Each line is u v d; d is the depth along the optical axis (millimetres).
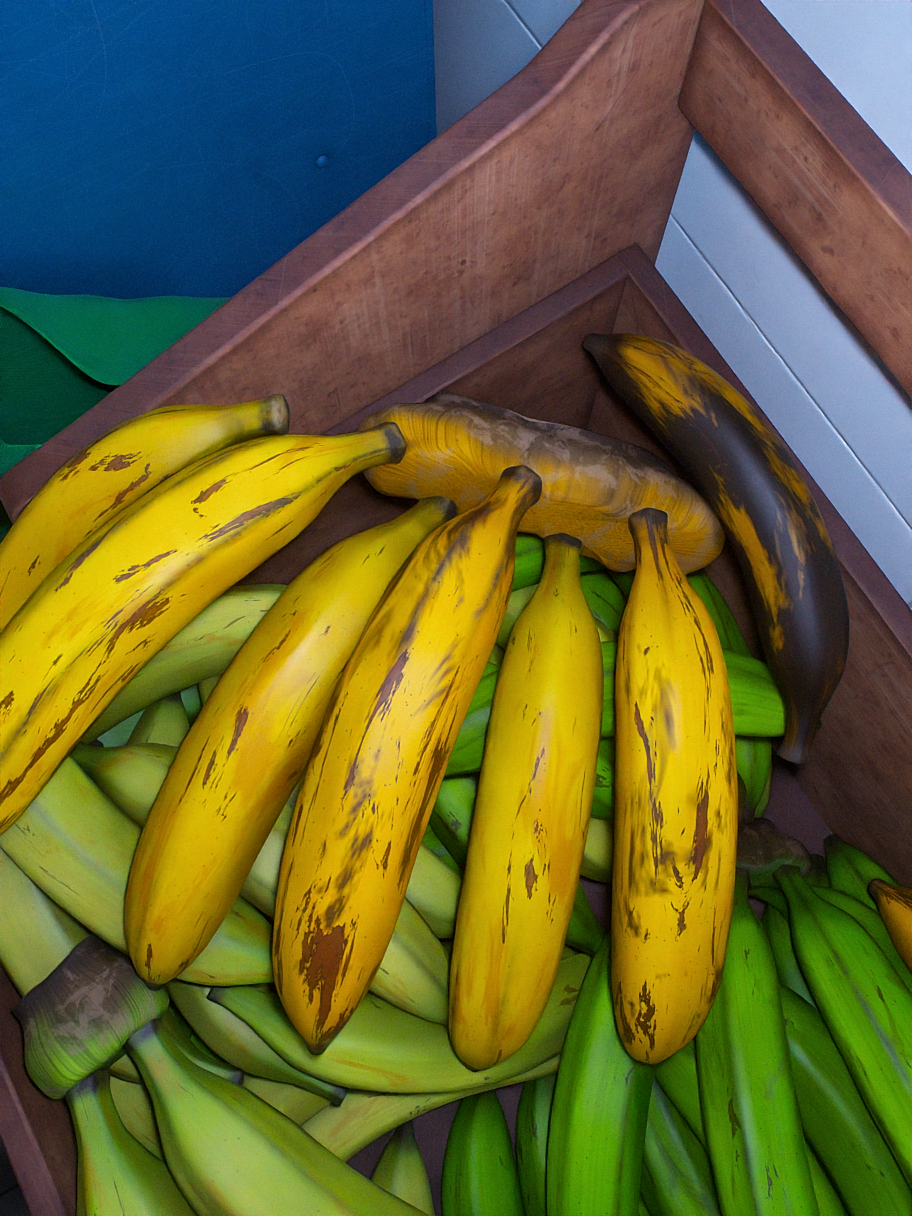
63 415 751
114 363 618
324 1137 541
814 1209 431
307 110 642
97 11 511
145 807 469
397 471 434
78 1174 434
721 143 407
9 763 366
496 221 428
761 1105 449
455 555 383
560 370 559
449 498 444
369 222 394
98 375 605
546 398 583
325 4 580
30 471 426
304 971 372
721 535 461
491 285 471
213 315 410
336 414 500
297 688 389
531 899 402
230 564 379
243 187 672
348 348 454
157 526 367
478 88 696
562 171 422
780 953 557
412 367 499
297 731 390
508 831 402
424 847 509
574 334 529
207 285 737
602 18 364
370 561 405
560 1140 482
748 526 441
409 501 608
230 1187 417
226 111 611
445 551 385
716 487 447
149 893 400
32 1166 442
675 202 544
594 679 414
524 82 381
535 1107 554
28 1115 451
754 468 436
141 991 447
